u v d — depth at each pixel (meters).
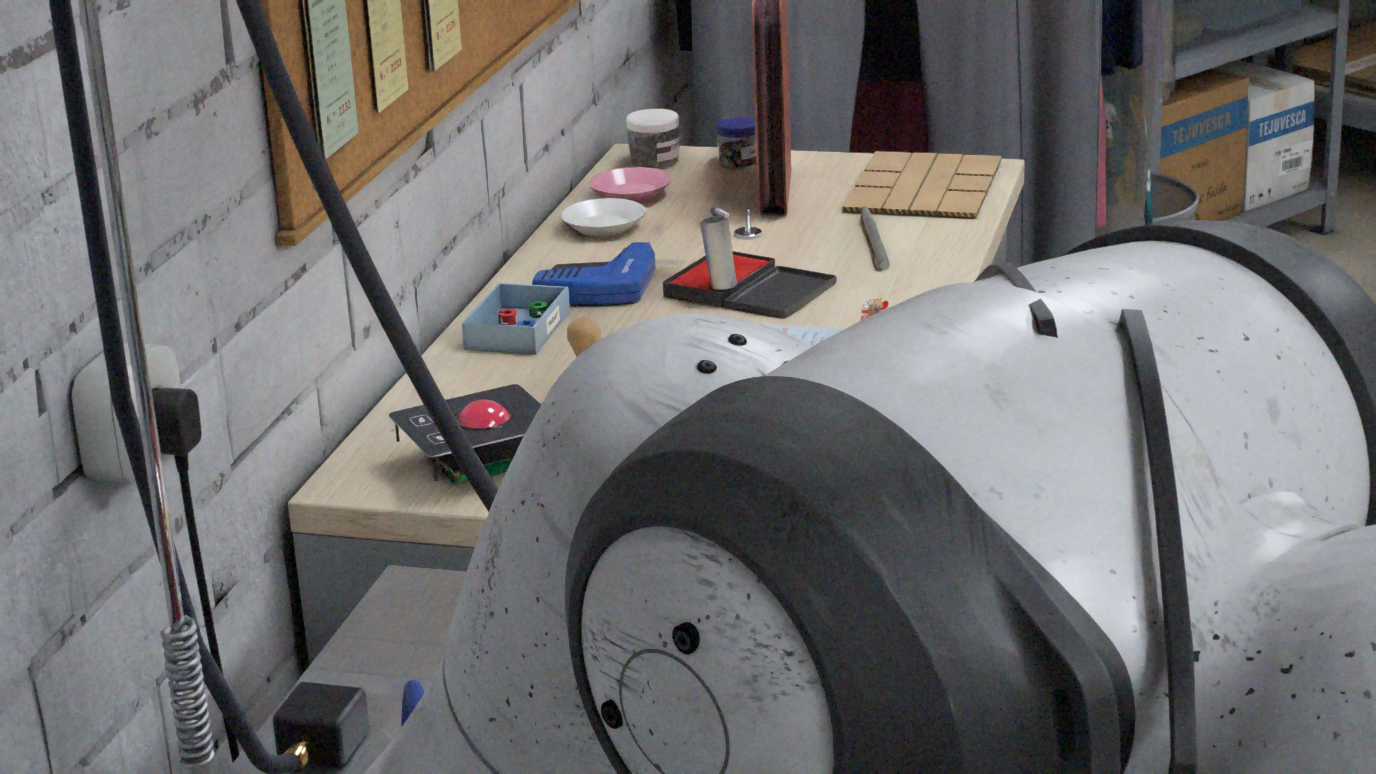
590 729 0.578
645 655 0.455
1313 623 0.443
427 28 2.260
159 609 1.843
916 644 0.431
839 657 0.432
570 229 2.637
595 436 0.563
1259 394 0.505
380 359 2.259
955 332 0.486
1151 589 0.457
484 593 0.596
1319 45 5.426
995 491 0.453
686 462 0.454
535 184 2.669
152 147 1.787
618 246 2.580
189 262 1.854
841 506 0.439
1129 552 0.458
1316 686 0.434
